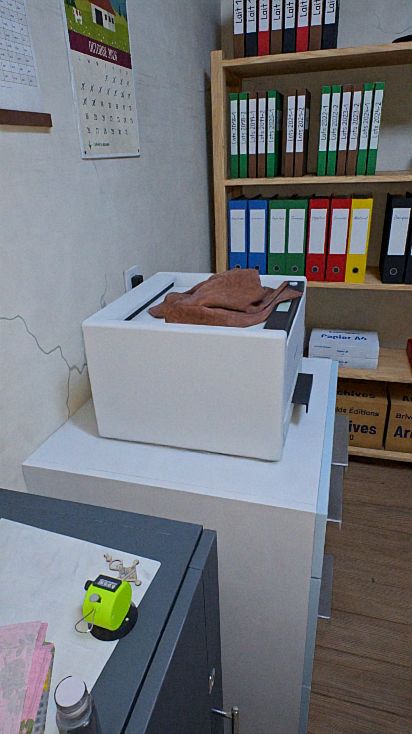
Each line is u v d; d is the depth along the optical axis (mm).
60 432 1002
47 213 919
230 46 1941
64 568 632
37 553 658
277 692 979
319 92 1921
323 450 909
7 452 865
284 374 794
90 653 522
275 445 851
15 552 661
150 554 649
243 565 849
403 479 2142
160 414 895
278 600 862
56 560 645
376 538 1829
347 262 1854
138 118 1266
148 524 702
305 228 1844
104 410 931
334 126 1694
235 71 1788
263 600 873
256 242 1921
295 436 952
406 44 1504
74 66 954
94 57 1023
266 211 1859
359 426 2165
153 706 474
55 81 907
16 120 797
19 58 803
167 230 1541
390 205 1772
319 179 1741
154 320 942
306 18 1588
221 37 1936
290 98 1696
